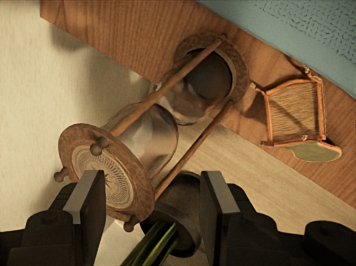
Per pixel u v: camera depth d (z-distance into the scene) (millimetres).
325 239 76
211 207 104
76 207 98
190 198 1113
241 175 1074
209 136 1062
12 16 388
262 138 320
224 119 334
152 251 1012
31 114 534
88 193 107
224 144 1045
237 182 1101
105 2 335
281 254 63
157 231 1095
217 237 96
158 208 1072
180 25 303
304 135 236
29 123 543
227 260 62
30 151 591
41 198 731
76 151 208
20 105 497
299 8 234
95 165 205
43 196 735
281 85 273
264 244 76
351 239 76
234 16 265
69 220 88
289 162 317
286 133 268
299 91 262
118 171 194
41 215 87
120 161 188
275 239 78
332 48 235
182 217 1048
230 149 1042
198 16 288
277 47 259
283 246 83
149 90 929
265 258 62
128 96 837
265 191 1053
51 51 490
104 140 182
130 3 319
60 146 216
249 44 276
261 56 276
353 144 269
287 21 243
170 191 1147
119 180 199
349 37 224
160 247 1037
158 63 341
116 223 1468
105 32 358
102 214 126
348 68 235
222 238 94
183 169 1215
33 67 475
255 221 84
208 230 109
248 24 262
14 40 414
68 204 99
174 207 1067
